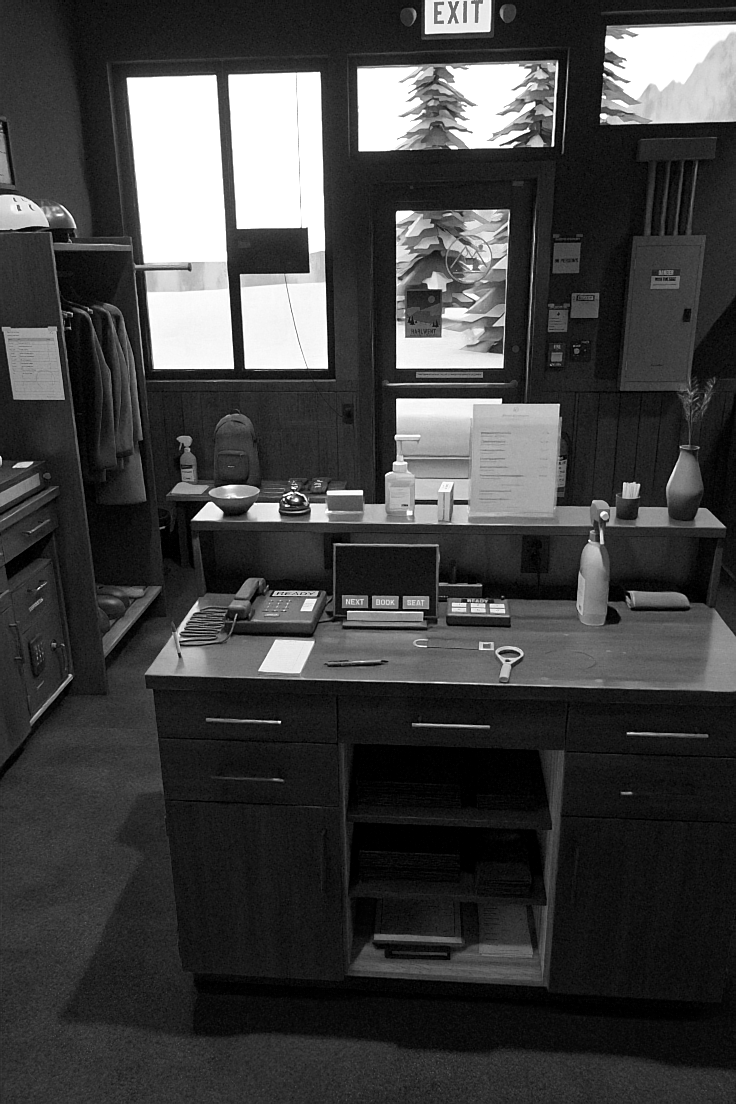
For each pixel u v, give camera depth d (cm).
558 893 192.6
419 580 202.0
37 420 326.7
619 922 193.8
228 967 207.7
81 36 458.5
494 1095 188.7
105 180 481.3
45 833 276.9
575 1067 195.0
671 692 171.9
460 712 179.7
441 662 184.2
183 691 183.6
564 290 480.3
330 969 205.3
